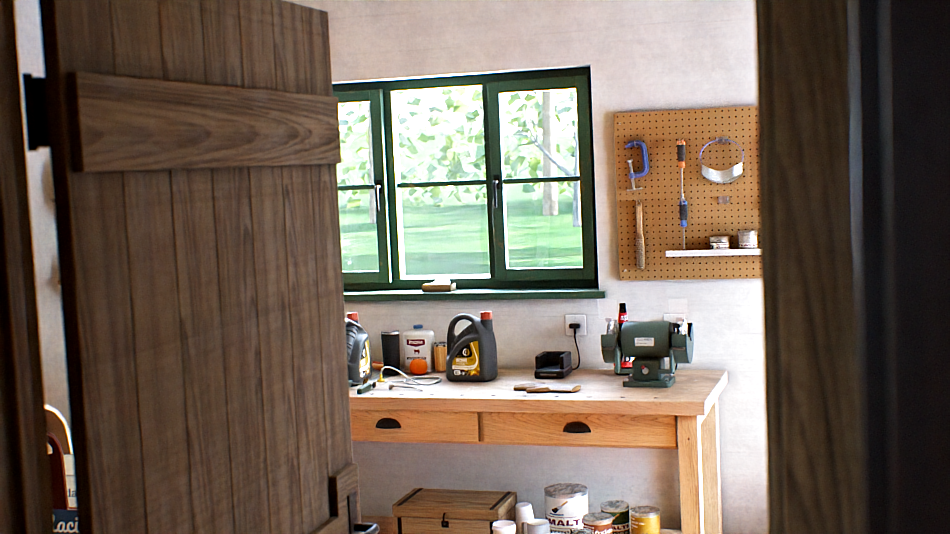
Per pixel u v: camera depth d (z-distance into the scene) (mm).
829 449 1205
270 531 2223
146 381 1834
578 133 5175
